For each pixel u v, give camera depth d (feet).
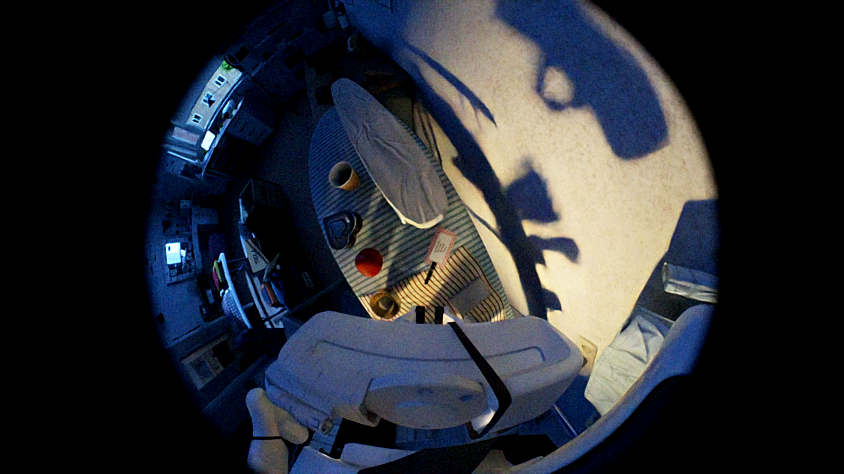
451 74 0.729
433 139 2.012
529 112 0.519
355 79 1.068
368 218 1.082
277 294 3.201
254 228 2.530
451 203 1.115
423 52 0.668
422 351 0.241
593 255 0.579
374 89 1.121
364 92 0.656
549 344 0.207
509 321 0.329
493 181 1.332
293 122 3.203
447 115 1.255
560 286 1.017
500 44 0.265
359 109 0.673
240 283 3.504
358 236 1.088
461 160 1.674
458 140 1.429
